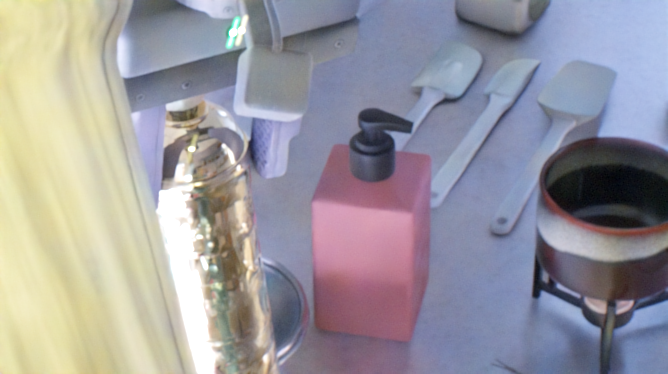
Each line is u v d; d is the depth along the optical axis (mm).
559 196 1241
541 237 1195
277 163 770
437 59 1575
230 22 675
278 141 760
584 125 1475
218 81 698
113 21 317
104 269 305
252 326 814
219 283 794
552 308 1282
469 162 1449
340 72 1587
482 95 1531
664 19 1604
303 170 1466
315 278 1264
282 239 1390
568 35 1598
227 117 773
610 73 1511
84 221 303
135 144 325
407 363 1251
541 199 1184
